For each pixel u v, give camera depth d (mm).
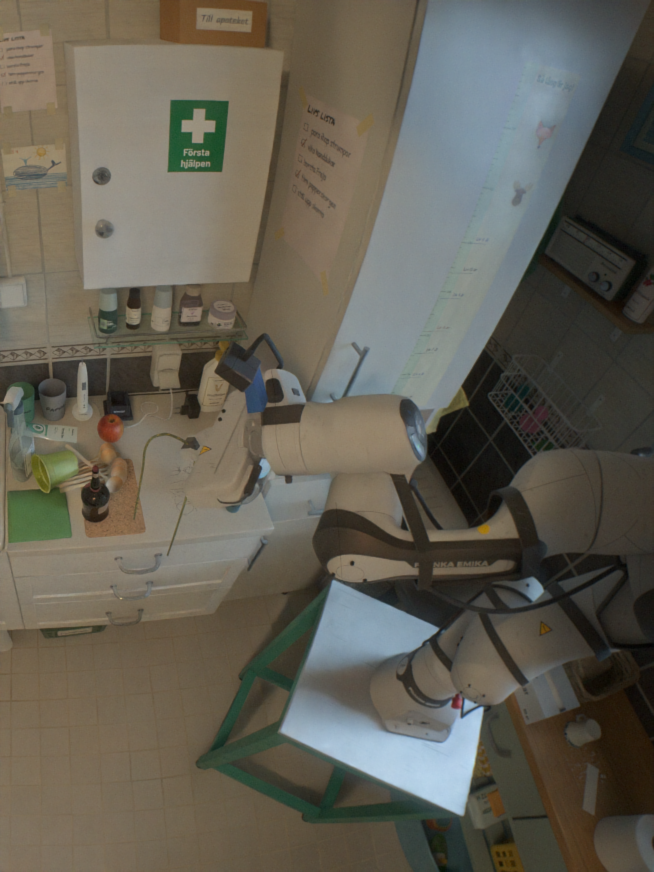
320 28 567
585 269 650
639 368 590
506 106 410
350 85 545
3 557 1092
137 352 1221
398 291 658
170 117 665
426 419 915
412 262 616
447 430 1290
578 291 668
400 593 1160
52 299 1113
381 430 412
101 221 783
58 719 1491
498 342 1029
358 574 435
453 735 647
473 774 788
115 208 788
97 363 1251
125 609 1353
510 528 327
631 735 508
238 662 1524
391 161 509
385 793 1083
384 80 470
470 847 678
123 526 1038
